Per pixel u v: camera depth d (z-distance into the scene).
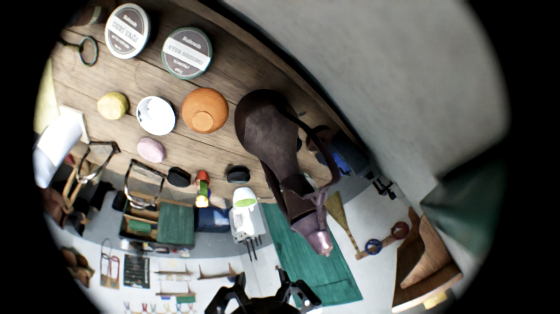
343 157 0.470
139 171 0.318
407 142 0.094
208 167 0.433
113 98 0.159
